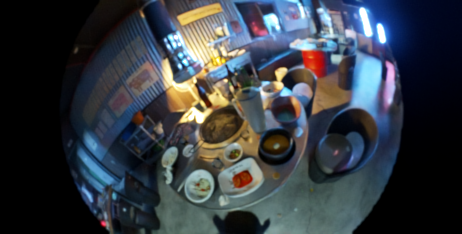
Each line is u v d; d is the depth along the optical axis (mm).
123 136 1183
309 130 1064
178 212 819
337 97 1126
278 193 730
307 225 332
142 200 715
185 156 621
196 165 533
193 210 828
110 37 654
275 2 1779
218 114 896
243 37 1959
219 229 588
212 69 1636
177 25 1320
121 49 951
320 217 322
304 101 897
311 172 621
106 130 1204
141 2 173
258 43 2166
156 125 1660
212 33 1676
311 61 1564
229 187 339
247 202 301
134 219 368
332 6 1375
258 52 2263
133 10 603
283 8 1953
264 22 2047
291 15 2172
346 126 448
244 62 1749
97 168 948
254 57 2273
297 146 392
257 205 715
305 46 1406
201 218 728
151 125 1805
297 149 382
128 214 332
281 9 1950
